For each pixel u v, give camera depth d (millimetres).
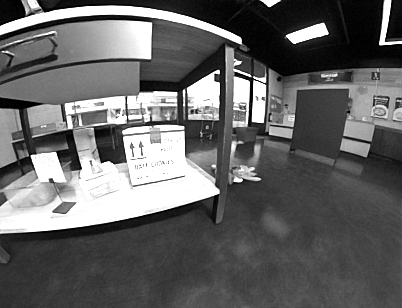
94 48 174
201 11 2024
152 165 480
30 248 260
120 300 226
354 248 248
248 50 3205
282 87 4487
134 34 198
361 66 1488
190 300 252
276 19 2186
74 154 1954
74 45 151
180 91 763
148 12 179
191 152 1864
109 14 148
